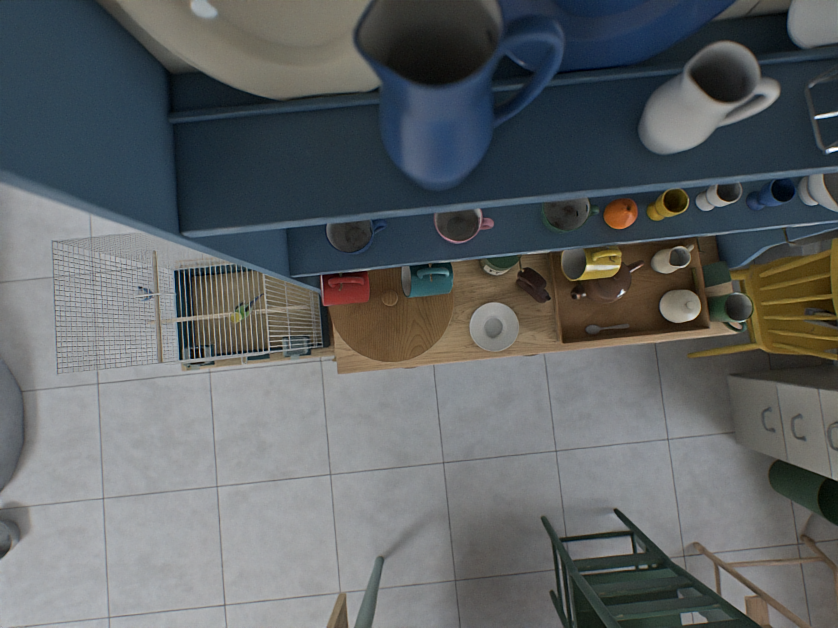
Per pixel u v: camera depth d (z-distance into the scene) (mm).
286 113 432
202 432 2002
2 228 2070
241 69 387
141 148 380
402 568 1960
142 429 2003
